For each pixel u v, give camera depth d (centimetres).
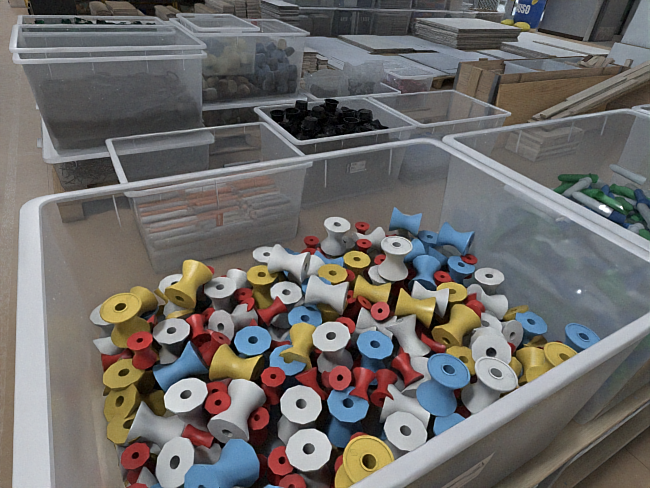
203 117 276.0
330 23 703.8
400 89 350.8
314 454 49.0
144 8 796.2
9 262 181.3
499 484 74.9
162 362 64.7
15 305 161.4
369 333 63.7
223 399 53.7
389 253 71.1
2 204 217.6
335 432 55.9
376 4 741.1
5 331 150.9
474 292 77.0
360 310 69.5
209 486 42.5
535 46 621.4
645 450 132.4
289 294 71.6
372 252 95.4
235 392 54.2
